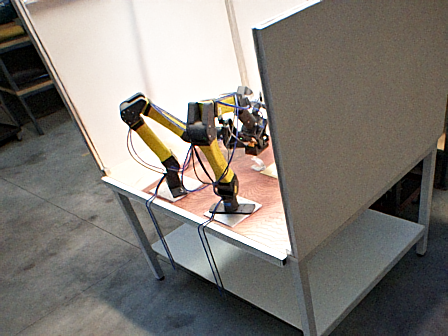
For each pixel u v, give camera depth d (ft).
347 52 4.619
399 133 6.080
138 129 6.187
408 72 5.673
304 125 4.508
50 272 9.951
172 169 6.573
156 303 8.771
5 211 12.182
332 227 5.647
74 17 6.623
